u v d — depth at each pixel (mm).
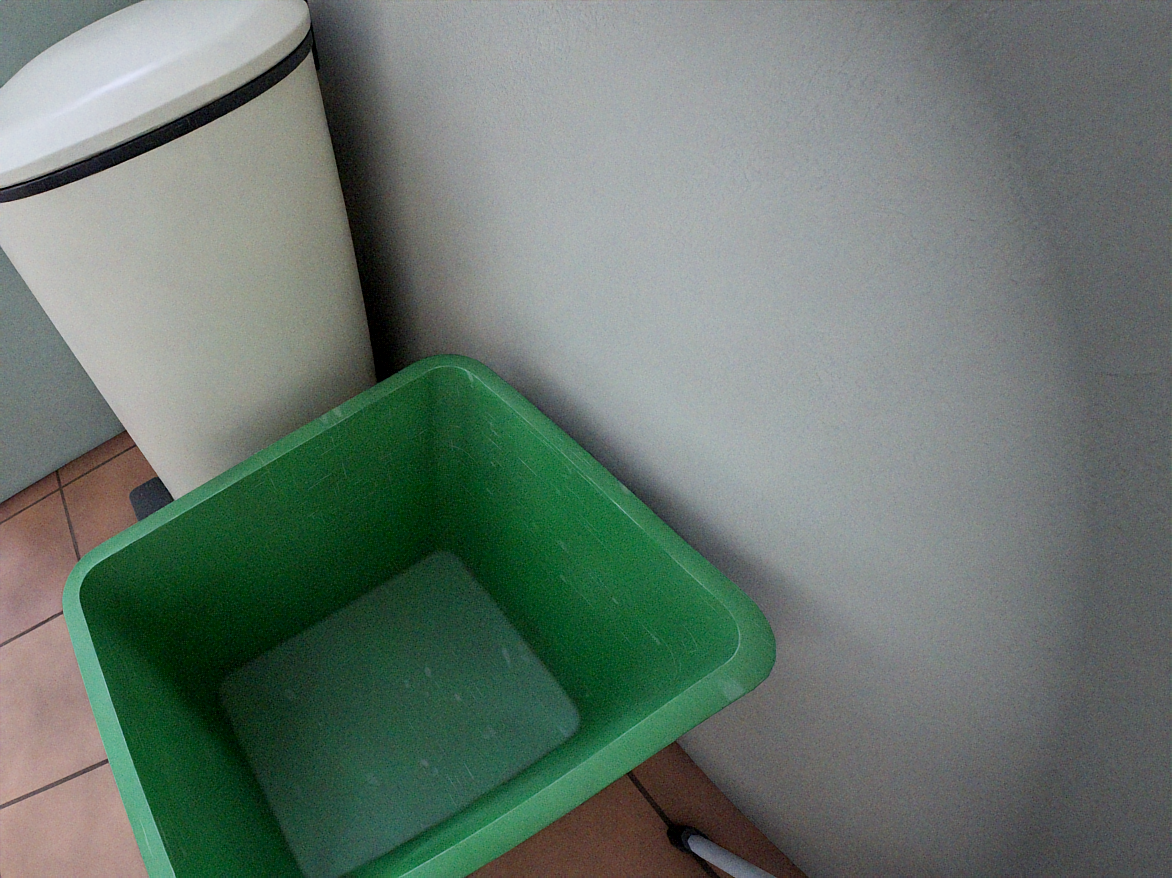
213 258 321
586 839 376
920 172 145
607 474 289
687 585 248
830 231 163
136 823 273
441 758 449
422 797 437
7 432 740
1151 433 140
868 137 149
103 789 535
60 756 570
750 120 166
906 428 171
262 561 450
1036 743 193
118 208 286
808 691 254
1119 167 127
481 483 426
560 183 247
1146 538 150
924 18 136
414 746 463
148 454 529
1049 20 126
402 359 582
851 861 292
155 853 261
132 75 244
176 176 276
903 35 139
